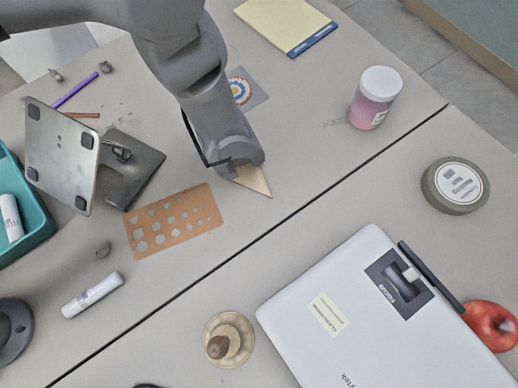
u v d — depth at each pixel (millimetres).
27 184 537
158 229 549
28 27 195
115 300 506
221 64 312
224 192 570
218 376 461
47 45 1105
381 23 1719
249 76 669
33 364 475
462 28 1568
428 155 583
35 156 479
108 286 493
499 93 1517
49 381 466
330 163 584
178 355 473
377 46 688
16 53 1093
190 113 357
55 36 1104
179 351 475
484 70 1572
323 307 399
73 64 701
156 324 491
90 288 494
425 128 605
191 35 273
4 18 181
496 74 1550
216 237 540
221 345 340
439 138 596
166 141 616
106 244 524
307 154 593
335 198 558
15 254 522
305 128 615
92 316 498
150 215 559
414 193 556
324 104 635
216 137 402
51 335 490
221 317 479
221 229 545
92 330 491
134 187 567
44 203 569
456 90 1533
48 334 491
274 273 513
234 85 661
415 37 1672
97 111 649
